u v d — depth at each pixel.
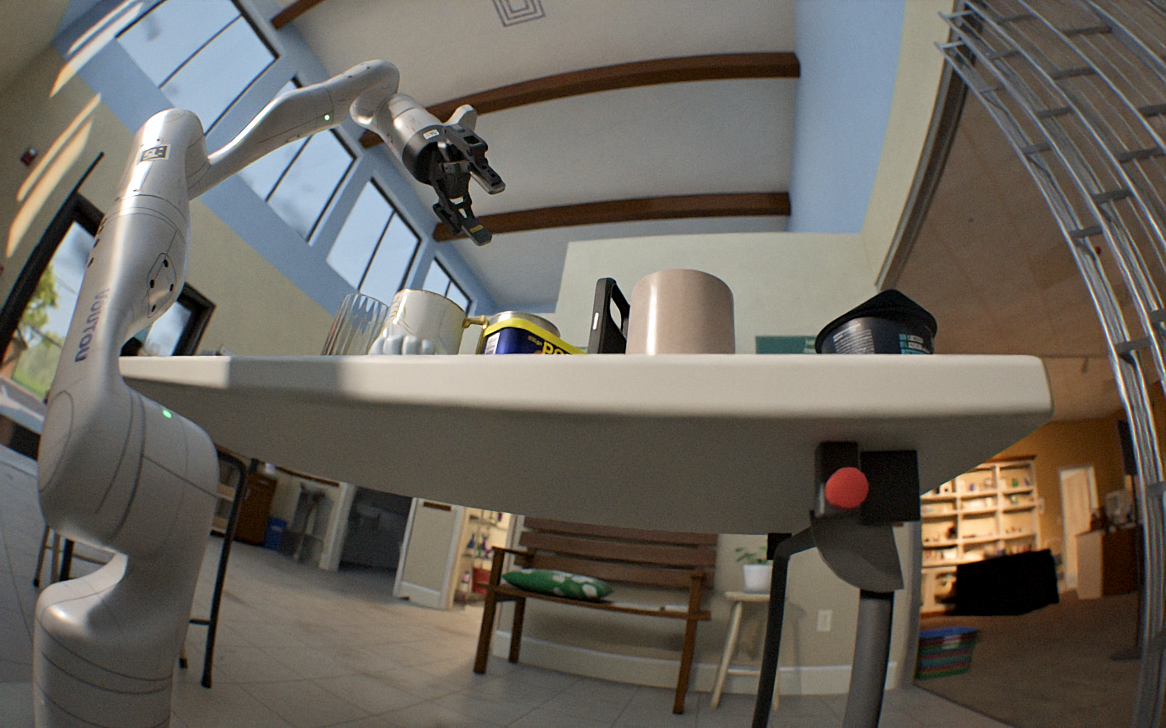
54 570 0.528
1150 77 0.693
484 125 5.518
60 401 0.130
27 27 0.862
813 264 2.775
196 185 0.387
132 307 0.197
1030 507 4.426
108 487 0.130
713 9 3.618
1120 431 1.121
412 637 2.206
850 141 2.678
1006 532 4.387
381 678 1.377
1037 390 0.169
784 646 1.845
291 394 0.335
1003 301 2.904
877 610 0.203
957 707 1.025
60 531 0.110
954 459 0.236
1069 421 4.616
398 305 0.411
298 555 3.738
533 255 8.009
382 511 5.989
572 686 1.810
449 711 1.220
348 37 4.265
